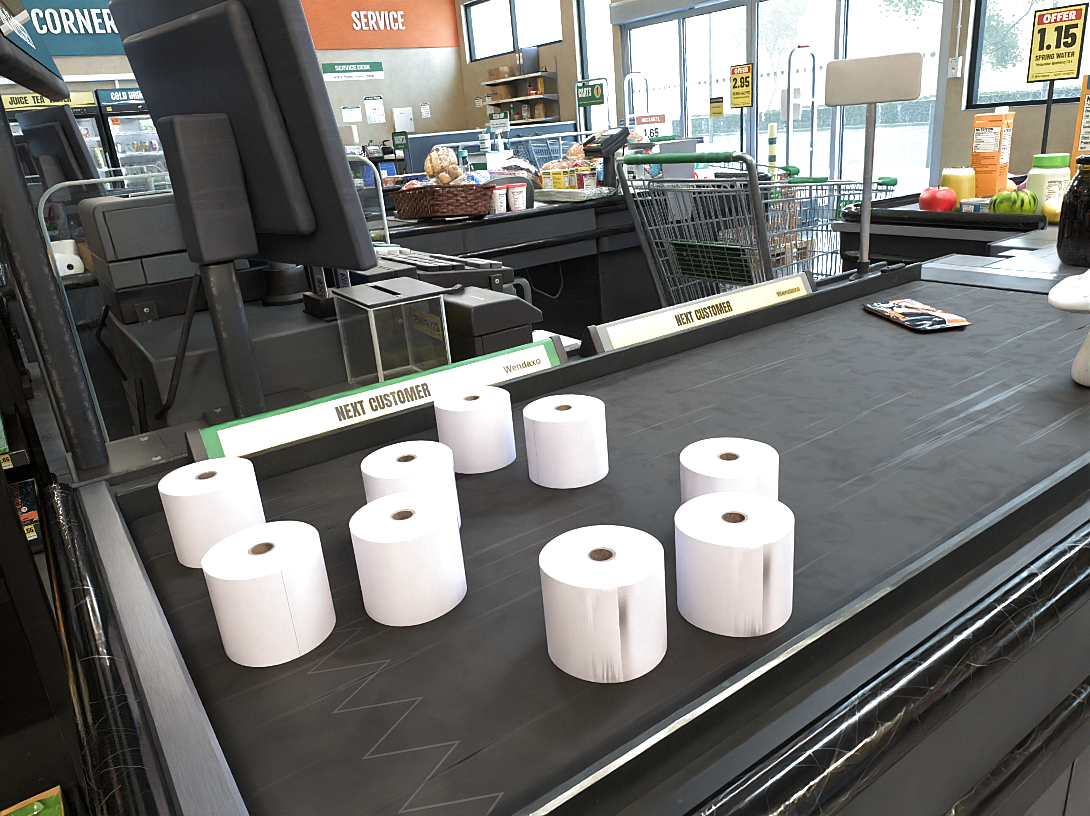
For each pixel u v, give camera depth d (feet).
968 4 20.657
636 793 1.097
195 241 2.499
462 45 41.061
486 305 2.932
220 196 2.500
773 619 1.416
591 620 1.293
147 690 1.315
